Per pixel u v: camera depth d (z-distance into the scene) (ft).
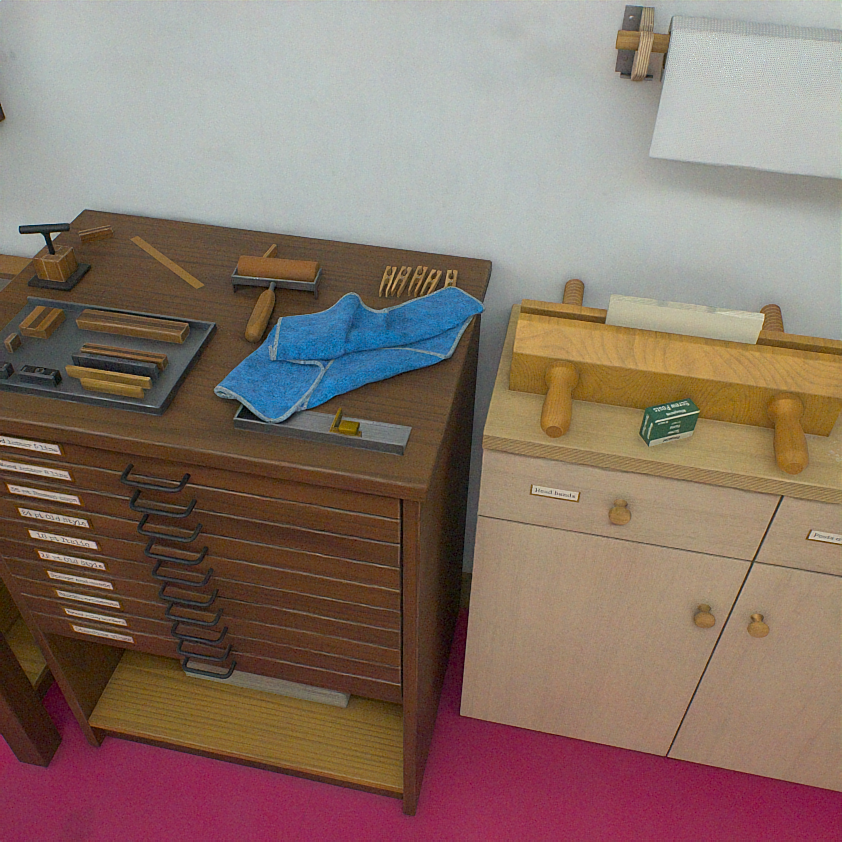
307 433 3.488
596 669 5.101
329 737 5.568
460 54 3.954
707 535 4.149
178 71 4.294
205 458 3.491
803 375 3.841
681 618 4.616
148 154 4.650
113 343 3.960
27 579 4.516
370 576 3.869
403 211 4.564
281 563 3.944
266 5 3.986
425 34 3.926
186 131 4.510
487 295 4.811
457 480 4.923
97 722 5.615
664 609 4.594
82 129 4.631
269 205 4.710
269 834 5.460
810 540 4.023
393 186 4.477
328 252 4.589
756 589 4.337
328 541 3.759
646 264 4.479
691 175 4.112
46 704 6.090
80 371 3.741
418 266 4.443
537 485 4.159
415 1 3.838
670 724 5.337
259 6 3.995
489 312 4.886
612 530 4.263
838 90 3.337
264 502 3.668
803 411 3.844
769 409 3.868
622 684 5.151
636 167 4.141
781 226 4.190
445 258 4.566
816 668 4.665
